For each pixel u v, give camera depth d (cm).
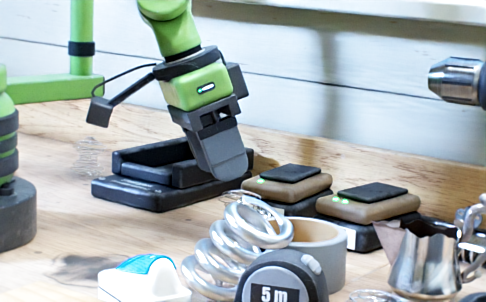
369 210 105.7
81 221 113.0
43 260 99.5
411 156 120.1
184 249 104.9
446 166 117.5
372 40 123.1
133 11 144.3
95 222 112.9
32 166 137.1
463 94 98.0
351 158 124.7
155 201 117.1
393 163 121.4
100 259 100.4
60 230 109.4
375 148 123.5
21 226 102.7
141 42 144.2
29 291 82.3
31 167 136.5
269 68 132.3
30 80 112.4
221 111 106.5
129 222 113.5
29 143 151.0
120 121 145.8
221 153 104.1
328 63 127.1
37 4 155.1
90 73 118.0
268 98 133.0
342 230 96.8
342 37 125.4
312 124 129.6
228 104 102.7
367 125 125.1
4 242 100.9
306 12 127.9
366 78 124.3
